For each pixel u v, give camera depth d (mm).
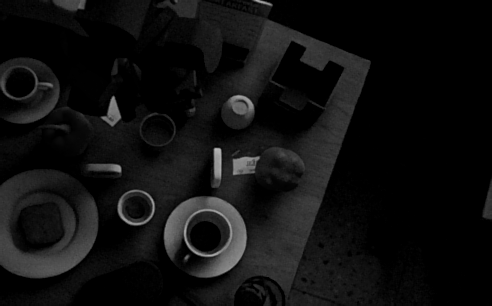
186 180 1221
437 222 1603
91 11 753
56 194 1179
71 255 1150
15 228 1157
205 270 1178
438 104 2145
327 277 1974
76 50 979
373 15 1808
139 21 770
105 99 946
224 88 1270
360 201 2039
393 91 2133
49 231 1151
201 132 1245
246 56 1271
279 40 1307
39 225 1151
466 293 2023
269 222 1226
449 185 2091
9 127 1197
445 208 2072
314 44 1316
